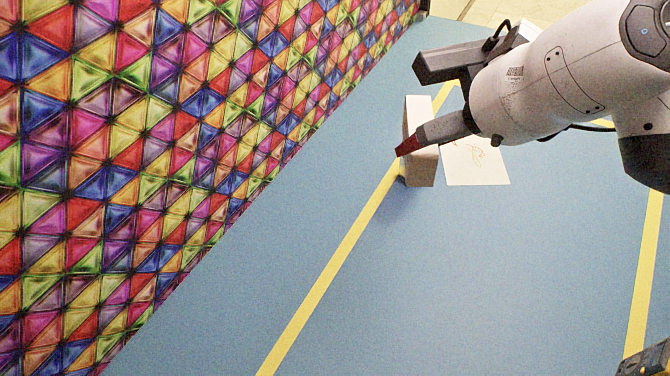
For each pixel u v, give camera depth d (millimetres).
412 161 600
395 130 1159
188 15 663
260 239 949
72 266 641
